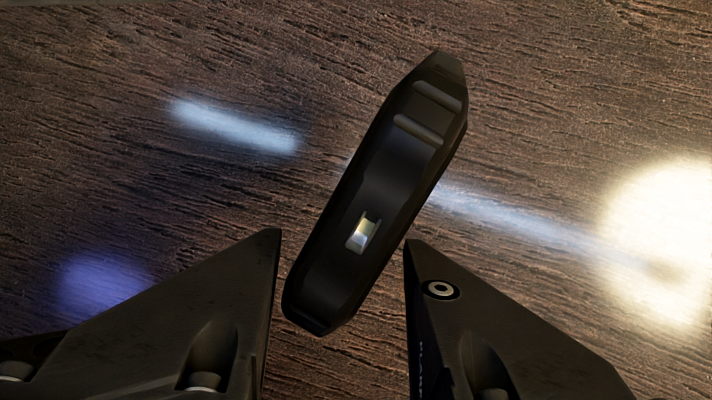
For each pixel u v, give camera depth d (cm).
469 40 30.4
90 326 9.1
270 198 31.4
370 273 10.7
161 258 32.0
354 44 31.2
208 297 10.4
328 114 31.2
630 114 29.2
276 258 12.4
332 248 10.5
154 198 32.2
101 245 32.5
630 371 28.8
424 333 10.9
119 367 8.3
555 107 29.7
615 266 29.0
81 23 33.2
